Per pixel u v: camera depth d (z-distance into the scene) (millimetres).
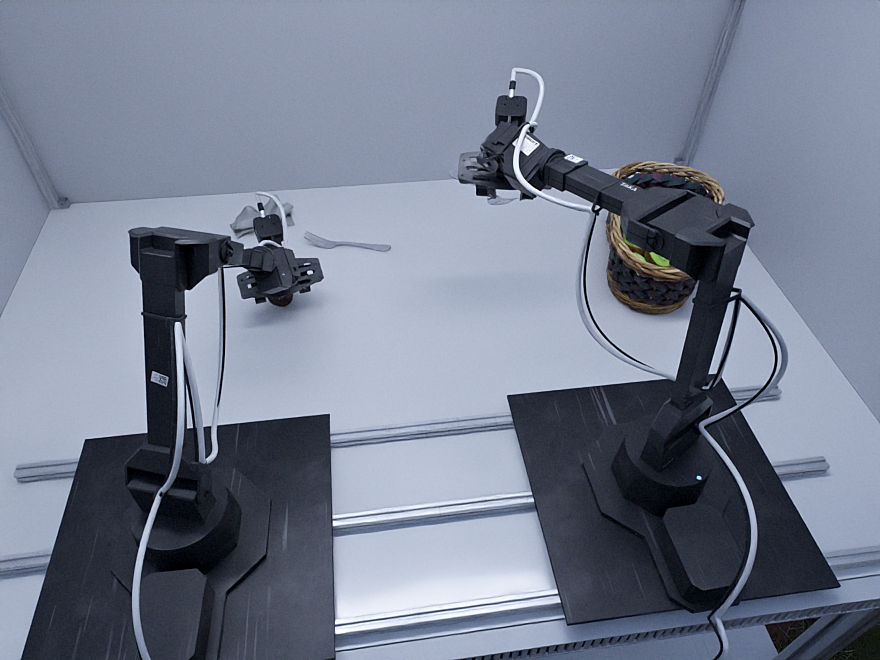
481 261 1376
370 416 1092
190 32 1268
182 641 764
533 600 867
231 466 990
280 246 1103
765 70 1314
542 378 1155
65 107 1337
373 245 1401
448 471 1021
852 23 1080
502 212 1499
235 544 888
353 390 1130
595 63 1430
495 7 1315
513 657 864
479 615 852
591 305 1288
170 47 1282
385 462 1030
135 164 1448
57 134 1375
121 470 983
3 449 1036
